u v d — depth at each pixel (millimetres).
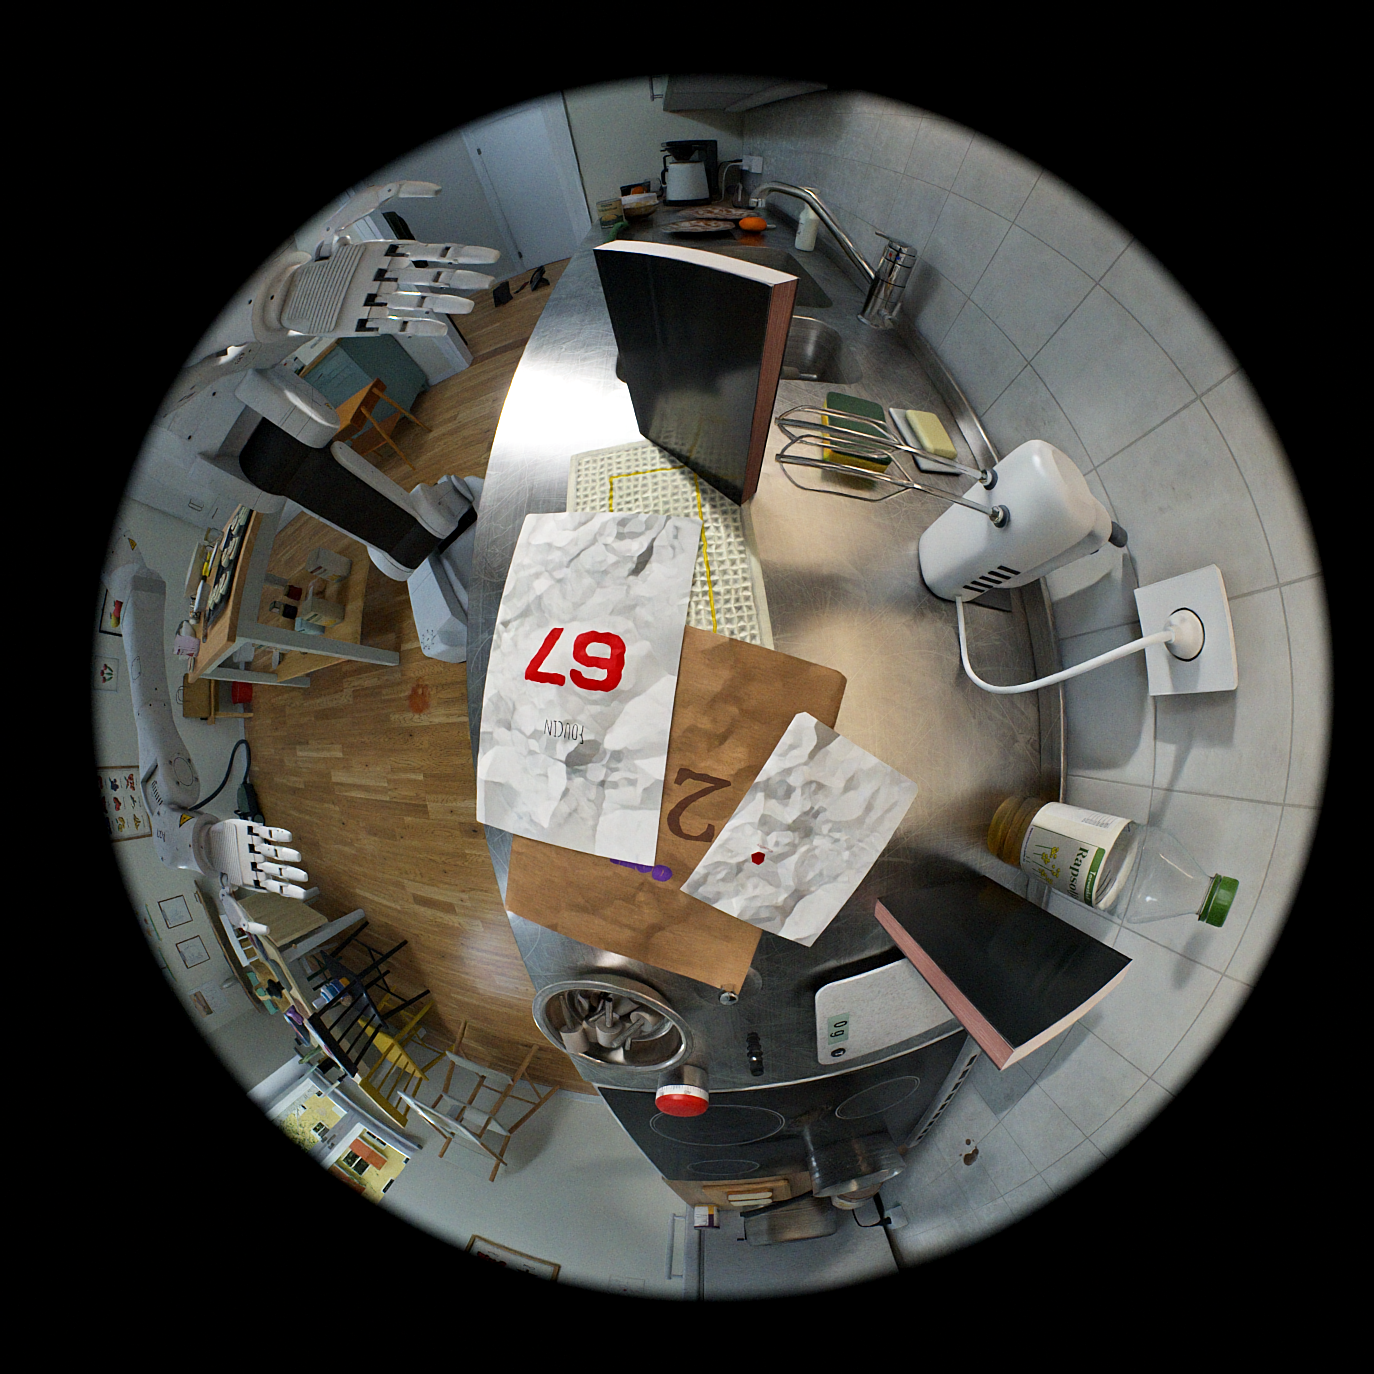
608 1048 240
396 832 1142
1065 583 233
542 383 309
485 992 1090
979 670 287
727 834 276
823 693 283
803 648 288
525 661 285
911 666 287
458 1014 1068
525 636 286
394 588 1213
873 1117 237
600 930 270
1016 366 176
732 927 271
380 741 1168
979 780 281
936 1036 256
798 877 274
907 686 286
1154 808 125
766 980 268
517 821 275
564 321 321
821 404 306
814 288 348
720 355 142
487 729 281
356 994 635
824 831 277
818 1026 246
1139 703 154
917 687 286
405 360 956
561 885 273
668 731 278
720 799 279
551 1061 1058
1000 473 163
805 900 273
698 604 287
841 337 318
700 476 292
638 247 87
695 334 135
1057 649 254
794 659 283
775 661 282
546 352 315
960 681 287
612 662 281
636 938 270
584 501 293
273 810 1122
